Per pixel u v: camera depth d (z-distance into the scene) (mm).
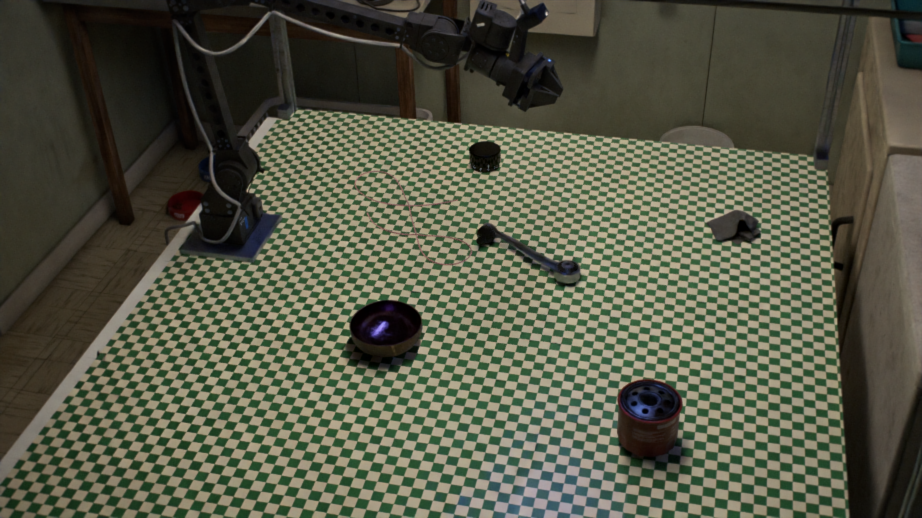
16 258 3299
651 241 2184
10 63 3158
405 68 3087
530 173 2407
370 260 2162
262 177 2429
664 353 1910
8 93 3166
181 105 4012
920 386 1694
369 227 2256
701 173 2385
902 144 2235
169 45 3867
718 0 666
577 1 3310
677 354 1907
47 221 3432
